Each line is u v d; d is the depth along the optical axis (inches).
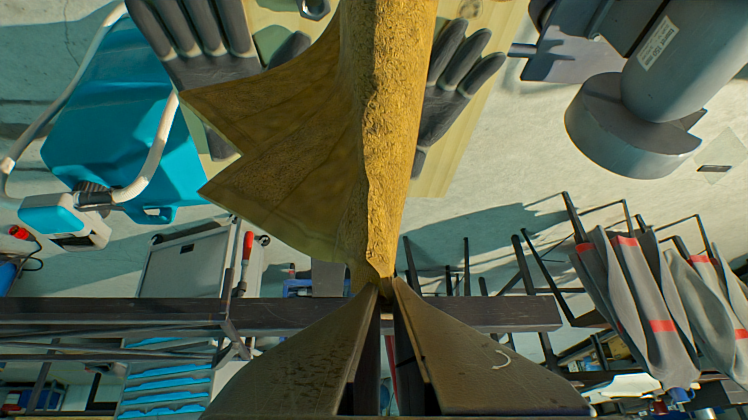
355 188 6.27
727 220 102.42
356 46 5.77
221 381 73.72
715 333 79.56
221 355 41.04
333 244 6.11
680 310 73.21
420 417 1.98
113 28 50.59
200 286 82.79
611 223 101.24
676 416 147.33
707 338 79.92
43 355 43.94
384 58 5.65
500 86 63.62
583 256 80.90
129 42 49.55
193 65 16.22
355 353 2.82
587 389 83.81
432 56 16.63
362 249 5.01
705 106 68.54
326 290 40.50
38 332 37.81
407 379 3.31
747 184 88.98
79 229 33.63
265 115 9.85
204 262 86.05
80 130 39.37
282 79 11.39
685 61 17.18
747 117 71.09
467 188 86.30
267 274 118.59
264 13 15.45
